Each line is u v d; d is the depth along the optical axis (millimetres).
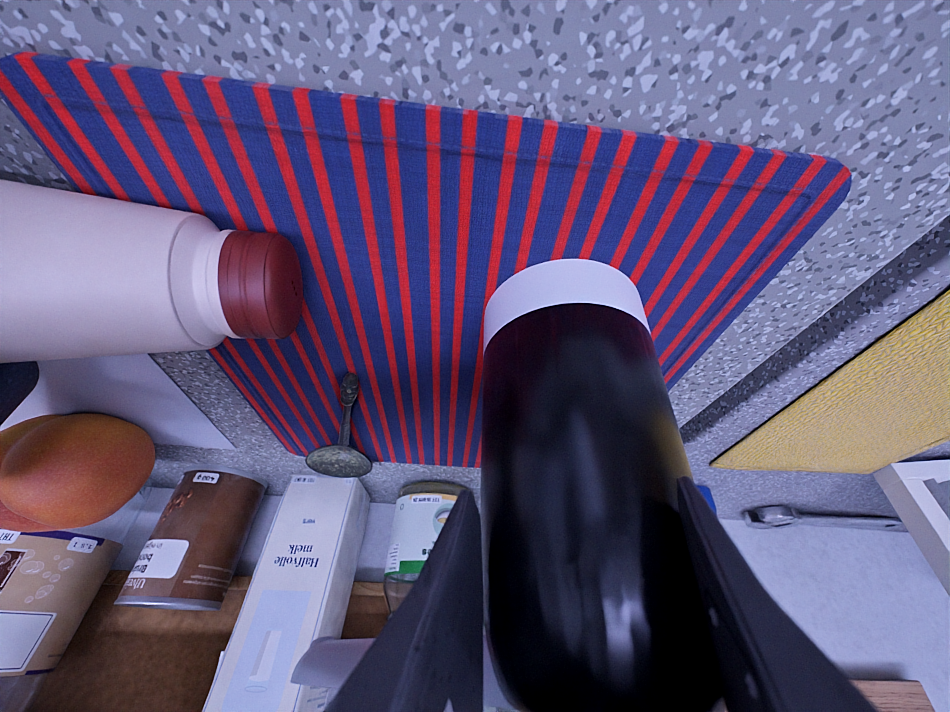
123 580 353
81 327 110
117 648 329
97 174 126
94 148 119
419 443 293
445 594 83
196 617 350
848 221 137
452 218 136
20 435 241
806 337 222
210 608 311
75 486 234
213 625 348
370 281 161
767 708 55
